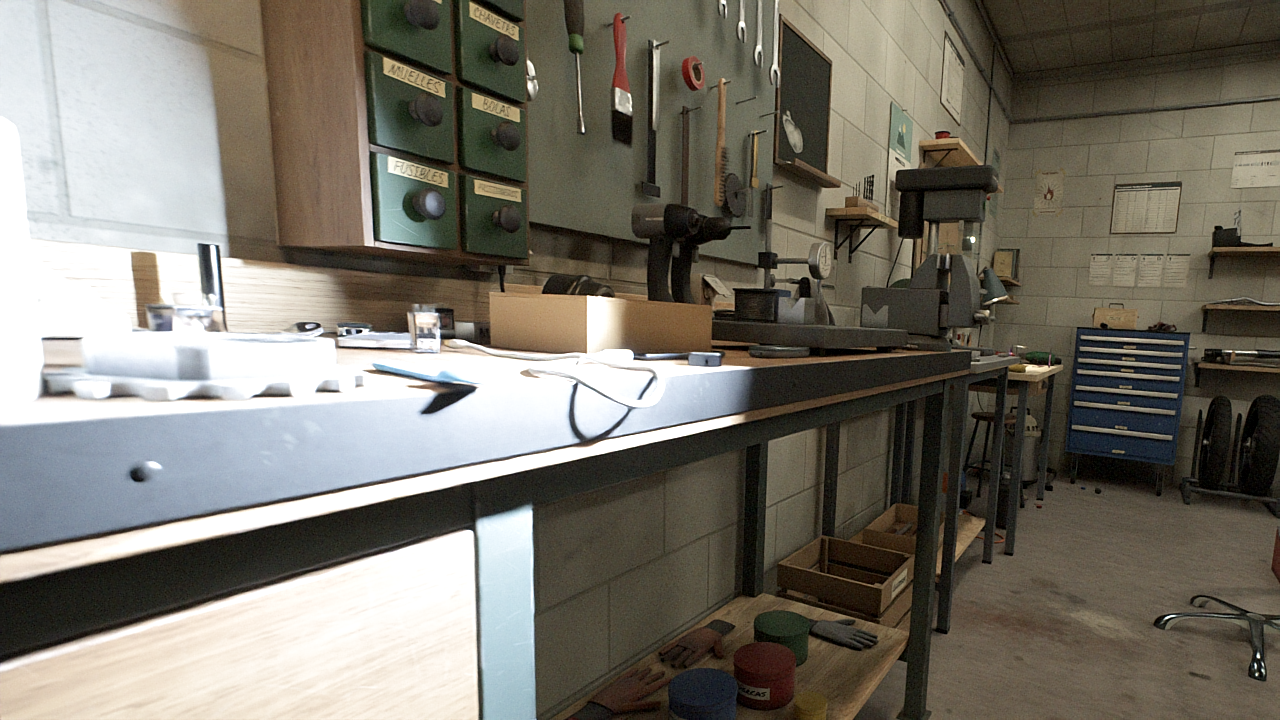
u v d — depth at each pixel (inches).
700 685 52.58
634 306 31.65
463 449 16.06
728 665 62.35
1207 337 181.49
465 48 33.21
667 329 34.22
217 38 30.94
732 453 75.25
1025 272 201.99
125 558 12.21
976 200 105.67
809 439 93.40
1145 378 171.35
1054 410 202.04
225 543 13.50
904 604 84.99
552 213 47.60
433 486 15.59
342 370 15.69
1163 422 171.31
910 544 95.01
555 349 29.85
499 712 19.86
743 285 73.85
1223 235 169.93
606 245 54.34
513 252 36.91
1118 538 137.06
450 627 18.08
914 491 144.60
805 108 81.56
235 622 13.62
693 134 61.31
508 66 35.48
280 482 12.62
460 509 18.23
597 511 56.45
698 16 60.26
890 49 106.60
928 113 127.62
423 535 17.31
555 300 29.54
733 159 67.59
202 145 30.78
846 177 96.01
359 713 16.07
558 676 54.16
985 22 159.09
